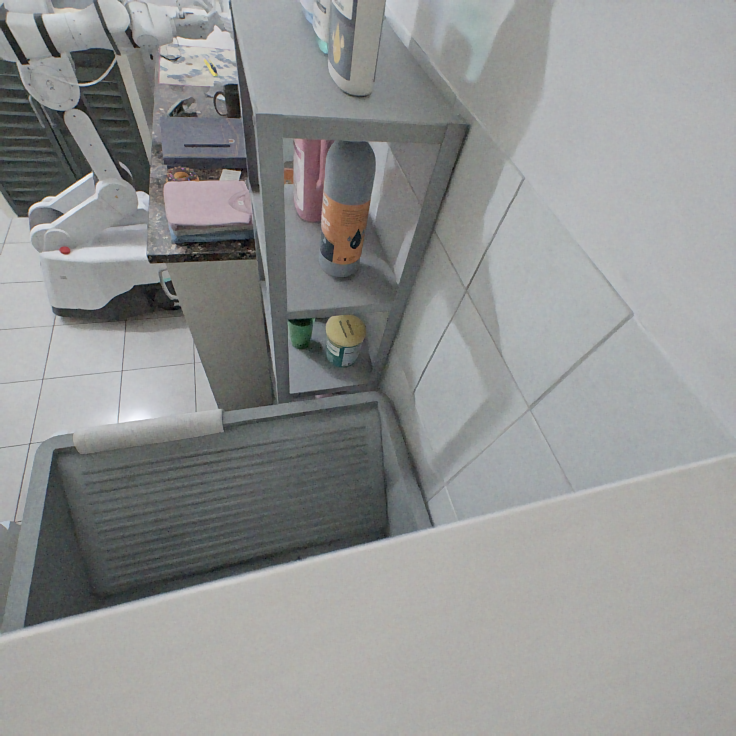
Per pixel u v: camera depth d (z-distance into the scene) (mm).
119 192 1602
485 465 563
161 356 1890
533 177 402
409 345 781
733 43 232
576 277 362
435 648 99
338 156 575
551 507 125
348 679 93
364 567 107
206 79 1581
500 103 434
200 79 1573
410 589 106
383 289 764
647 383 309
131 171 2178
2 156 1975
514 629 104
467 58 481
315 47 548
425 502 816
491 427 536
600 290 340
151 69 2182
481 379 544
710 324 264
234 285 1159
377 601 103
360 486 925
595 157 330
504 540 117
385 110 472
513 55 406
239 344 1398
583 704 98
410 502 785
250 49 509
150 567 819
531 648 103
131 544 799
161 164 1223
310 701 90
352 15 416
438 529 116
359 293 748
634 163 299
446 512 717
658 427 306
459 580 109
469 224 520
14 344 1803
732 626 114
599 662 103
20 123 1880
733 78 234
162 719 84
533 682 99
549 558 116
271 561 930
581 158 344
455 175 536
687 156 264
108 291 1780
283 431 851
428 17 554
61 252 1638
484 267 500
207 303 1193
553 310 396
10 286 1976
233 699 88
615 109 308
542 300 409
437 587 107
